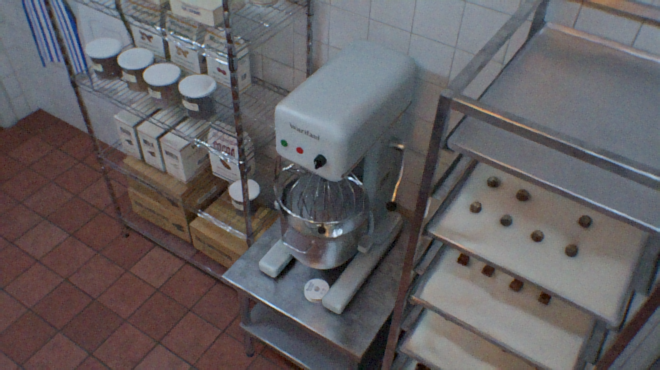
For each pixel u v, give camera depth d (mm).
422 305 1550
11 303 2687
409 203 2323
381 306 2041
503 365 1735
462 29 1726
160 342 2574
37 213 3087
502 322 1521
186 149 2370
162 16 2276
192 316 2672
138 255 2910
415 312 1700
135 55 2185
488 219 1405
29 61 3402
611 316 1221
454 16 1716
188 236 2737
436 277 1617
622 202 1075
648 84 1355
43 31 3015
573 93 1318
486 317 1530
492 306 1555
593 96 1313
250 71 2370
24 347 2532
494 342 1467
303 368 2268
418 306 1715
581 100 1300
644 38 1462
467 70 1143
